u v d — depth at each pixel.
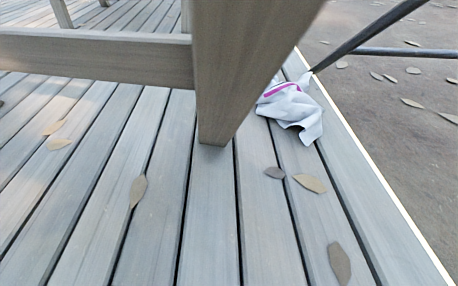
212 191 0.292
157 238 0.250
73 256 0.239
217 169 0.319
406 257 0.224
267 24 0.079
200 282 0.216
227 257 0.232
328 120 0.389
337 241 0.236
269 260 0.228
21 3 1.311
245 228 0.253
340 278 0.212
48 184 0.317
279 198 0.280
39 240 0.254
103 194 0.296
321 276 0.215
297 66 0.547
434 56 0.360
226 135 0.266
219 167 0.322
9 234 0.261
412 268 0.217
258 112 0.402
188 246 0.242
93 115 0.433
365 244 0.238
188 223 0.261
